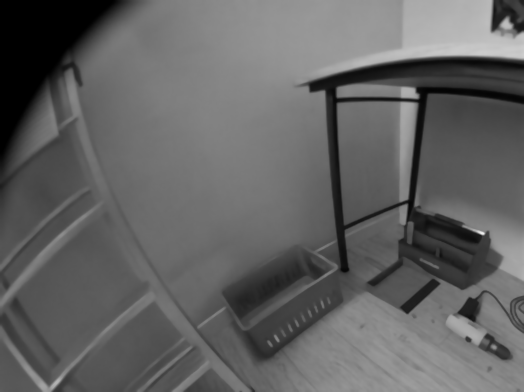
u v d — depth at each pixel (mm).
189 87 287
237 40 273
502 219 964
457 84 535
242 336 821
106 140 195
